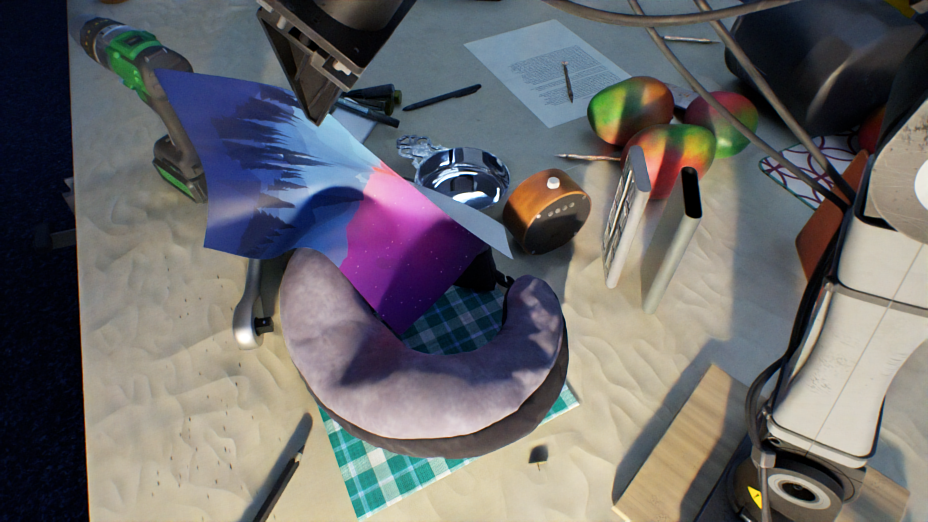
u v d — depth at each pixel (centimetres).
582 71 91.7
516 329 48.8
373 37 31.7
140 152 79.3
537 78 90.5
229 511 46.6
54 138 216.4
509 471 48.5
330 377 45.0
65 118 225.3
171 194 73.2
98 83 91.7
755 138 30.5
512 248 66.0
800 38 71.4
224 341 57.8
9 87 241.8
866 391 27.8
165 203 72.0
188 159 67.2
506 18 104.8
